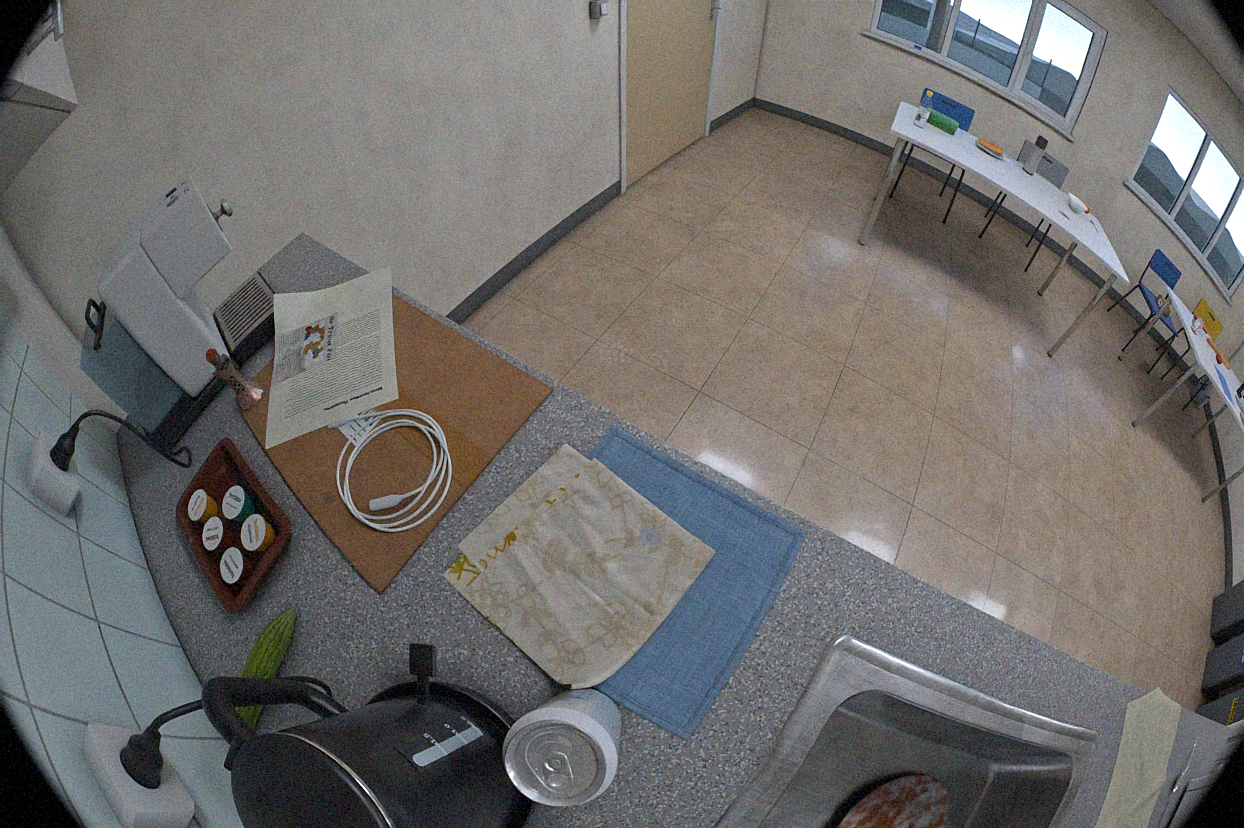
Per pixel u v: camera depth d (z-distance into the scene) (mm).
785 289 1911
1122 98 1090
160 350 367
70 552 165
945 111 2086
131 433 444
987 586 1138
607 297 1859
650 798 269
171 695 195
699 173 2498
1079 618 981
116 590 222
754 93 3201
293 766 113
